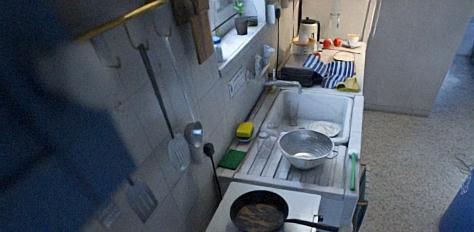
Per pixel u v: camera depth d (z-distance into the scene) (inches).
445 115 128.50
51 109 6.13
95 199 7.85
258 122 55.16
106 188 8.08
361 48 85.48
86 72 5.60
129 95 24.01
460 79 156.33
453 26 99.83
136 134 25.74
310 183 43.82
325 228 32.91
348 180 44.02
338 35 89.74
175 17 27.99
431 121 124.57
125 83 23.33
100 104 6.16
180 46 29.96
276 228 33.85
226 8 50.28
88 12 19.00
